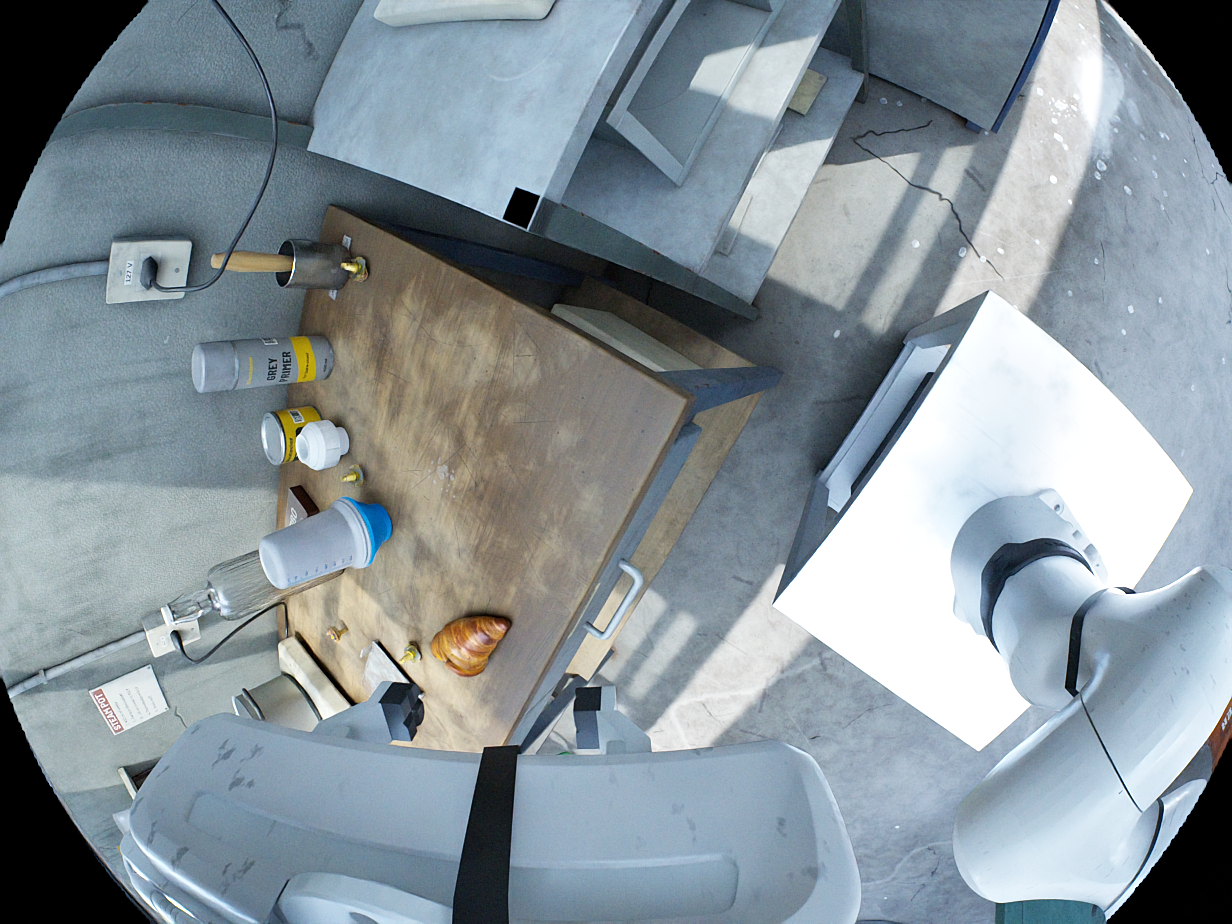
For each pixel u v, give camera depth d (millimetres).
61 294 261
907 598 503
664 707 1552
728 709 1446
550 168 327
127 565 503
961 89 698
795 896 64
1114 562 376
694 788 103
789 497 1244
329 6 355
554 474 474
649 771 110
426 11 311
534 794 102
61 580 368
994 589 345
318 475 678
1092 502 385
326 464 588
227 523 686
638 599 1282
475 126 347
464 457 523
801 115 891
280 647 796
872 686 1226
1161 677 122
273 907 53
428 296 505
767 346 1195
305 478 701
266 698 711
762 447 1251
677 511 1183
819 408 1168
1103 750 136
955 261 947
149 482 507
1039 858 134
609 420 436
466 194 363
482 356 486
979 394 432
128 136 244
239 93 347
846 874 66
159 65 214
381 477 600
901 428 503
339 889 55
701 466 1135
